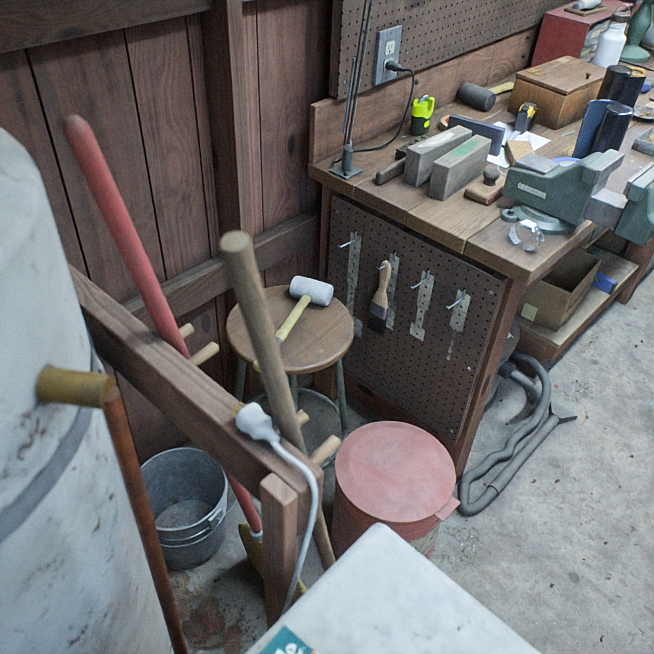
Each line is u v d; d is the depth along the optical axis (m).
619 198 1.276
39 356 0.517
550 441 2.040
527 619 1.601
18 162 0.542
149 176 1.333
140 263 0.702
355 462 1.475
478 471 1.899
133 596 0.833
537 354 2.184
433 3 1.563
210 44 1.250
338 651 0.627
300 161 1.675
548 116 1.760
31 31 0.980
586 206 1.286
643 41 2.343
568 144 1.698
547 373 2.278
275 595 0.784
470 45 1.783
